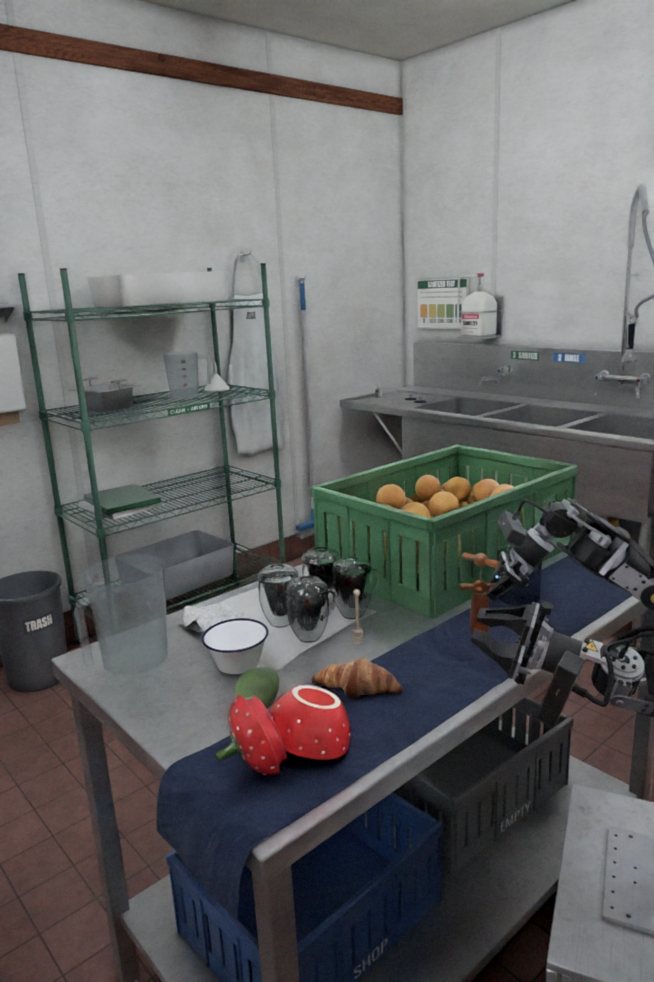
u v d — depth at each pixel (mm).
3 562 2973
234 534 3682
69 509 2984
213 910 1323
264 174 3480
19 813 2178
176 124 3133
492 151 3628
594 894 1248
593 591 1559
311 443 3930
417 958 1409
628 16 3010
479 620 992
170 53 3057
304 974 1246
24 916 1816
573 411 3365
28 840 2069
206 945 1393
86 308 2836
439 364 4130
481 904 1522
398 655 1335
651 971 1107
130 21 2921
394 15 3232
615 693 928
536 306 3631
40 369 2932
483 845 1661
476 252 3831
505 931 1457
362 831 1691
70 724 2615
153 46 3003
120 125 2970
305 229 3705
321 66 3589
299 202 3649
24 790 2279
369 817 1658
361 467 4307
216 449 3582
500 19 3350
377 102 3857
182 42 3084
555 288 3531
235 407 3576
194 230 3283
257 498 3814
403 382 4421
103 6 2840
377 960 1404
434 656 1323
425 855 1462
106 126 2933
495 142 3602
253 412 3649
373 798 1008
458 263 3934
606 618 1440
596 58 3145
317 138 3652
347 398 3951
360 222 3949
